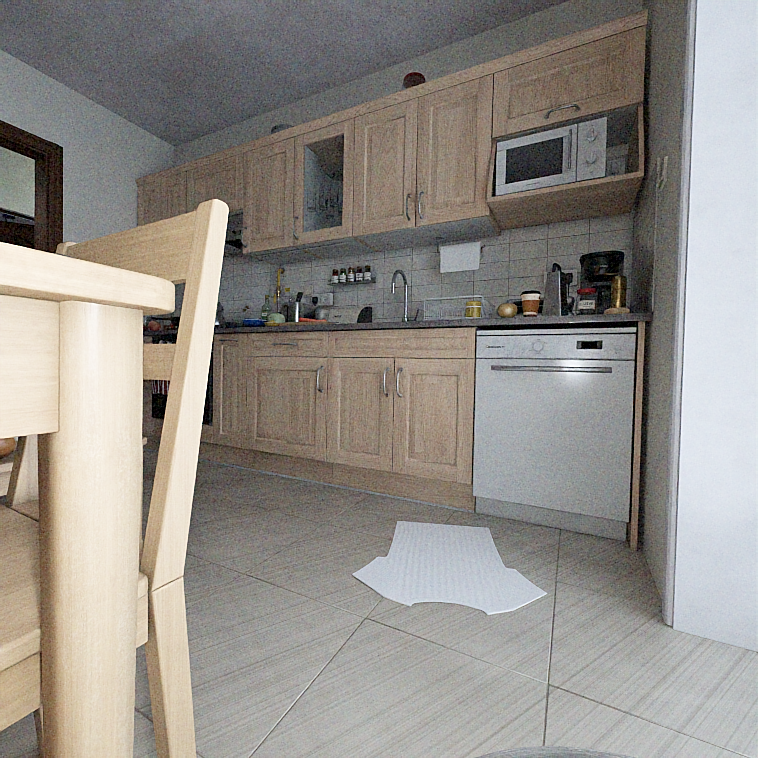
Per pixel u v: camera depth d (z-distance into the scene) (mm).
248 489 2061
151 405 2779
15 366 256
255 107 2948
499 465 1661
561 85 1759
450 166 1998
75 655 279
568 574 1273
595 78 1697
